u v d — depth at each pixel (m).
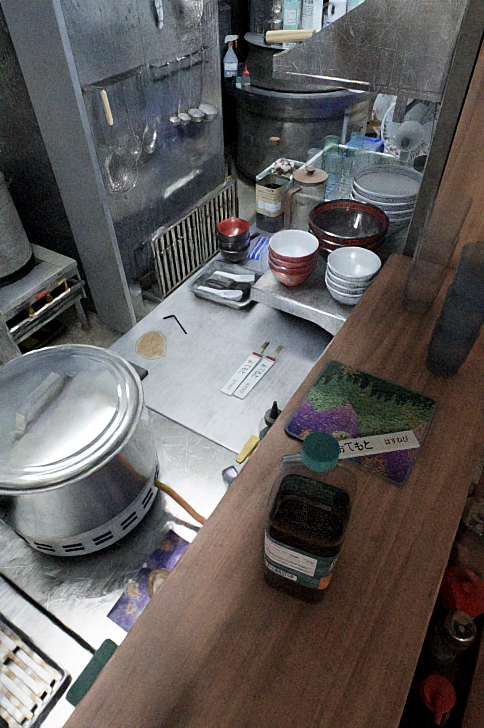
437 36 0.823
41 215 2.298
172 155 2.519
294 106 2.996
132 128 2.205
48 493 0.665
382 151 3.025
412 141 1.606
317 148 3.259
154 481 0.884
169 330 1.294
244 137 3.448
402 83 0.897
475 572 0.801
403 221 1.280
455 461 0.694
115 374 0.804
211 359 1.210
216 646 0.529
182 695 0.497
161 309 1.361
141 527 0.891
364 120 3.333
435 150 0.921
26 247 2.123
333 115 3.126
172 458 0.999
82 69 1.867
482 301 0.961
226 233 1.507
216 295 1.346
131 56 2.049
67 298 2.312
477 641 0.714
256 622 0.546
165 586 0.576
